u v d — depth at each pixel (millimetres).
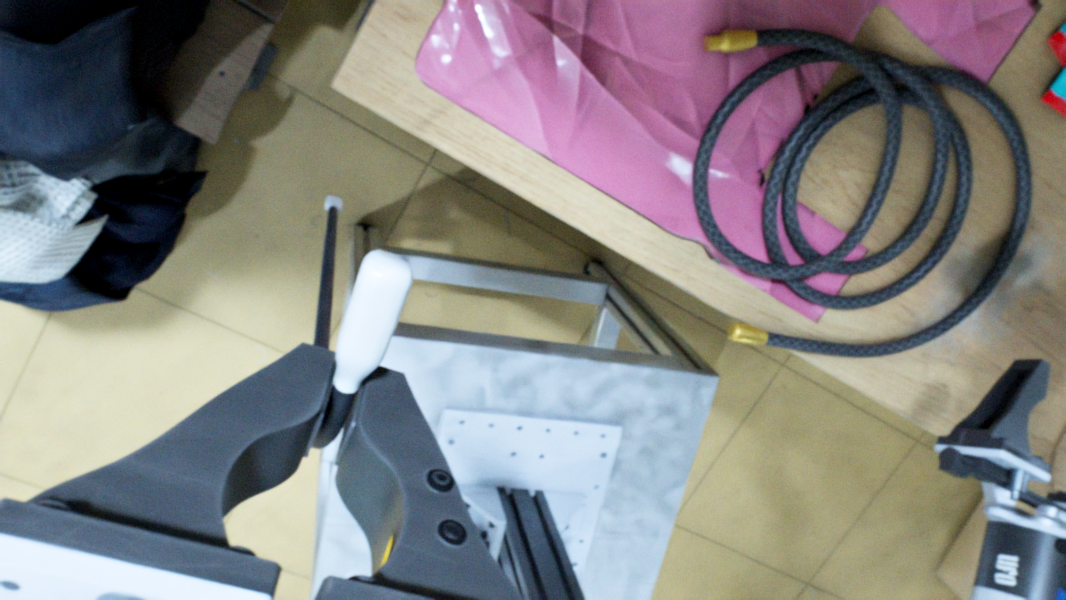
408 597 131
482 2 501
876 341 654
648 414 977
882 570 1816
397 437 172
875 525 1763
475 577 151
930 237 629
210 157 1218
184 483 142
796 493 1685
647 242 581
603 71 531
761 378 1566
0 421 1292
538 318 1423
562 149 544
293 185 1258
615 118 544
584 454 966
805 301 626
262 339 1334
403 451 170
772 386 1578
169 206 927
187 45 818
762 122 567
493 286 1236
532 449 948
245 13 818
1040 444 731
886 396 675
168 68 804
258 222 1266
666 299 1463
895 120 568
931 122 582
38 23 453
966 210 615
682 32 533
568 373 934
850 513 1736
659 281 1447
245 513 1439
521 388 928
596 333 1308
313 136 1238
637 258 584
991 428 468
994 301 664
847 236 601
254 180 1243
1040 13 582
